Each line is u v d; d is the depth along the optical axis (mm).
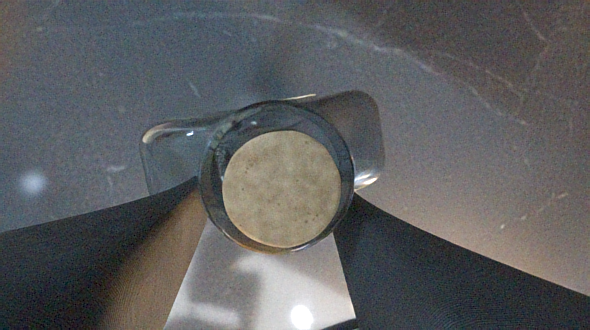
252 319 286
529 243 299
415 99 275
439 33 271
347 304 291
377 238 62
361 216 74
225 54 259
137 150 262
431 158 282
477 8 271
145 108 259
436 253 54
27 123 253
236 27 257
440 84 275
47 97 252
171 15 252
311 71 266
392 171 281
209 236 274
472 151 284
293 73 265
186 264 75
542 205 296
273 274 282
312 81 267
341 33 264
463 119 281
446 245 59
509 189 291
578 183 296
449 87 276
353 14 263
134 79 255
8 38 245
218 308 282
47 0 244
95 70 252
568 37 280
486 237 295
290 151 64
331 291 288
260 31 259
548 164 291
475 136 283
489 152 286
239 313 284
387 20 266
